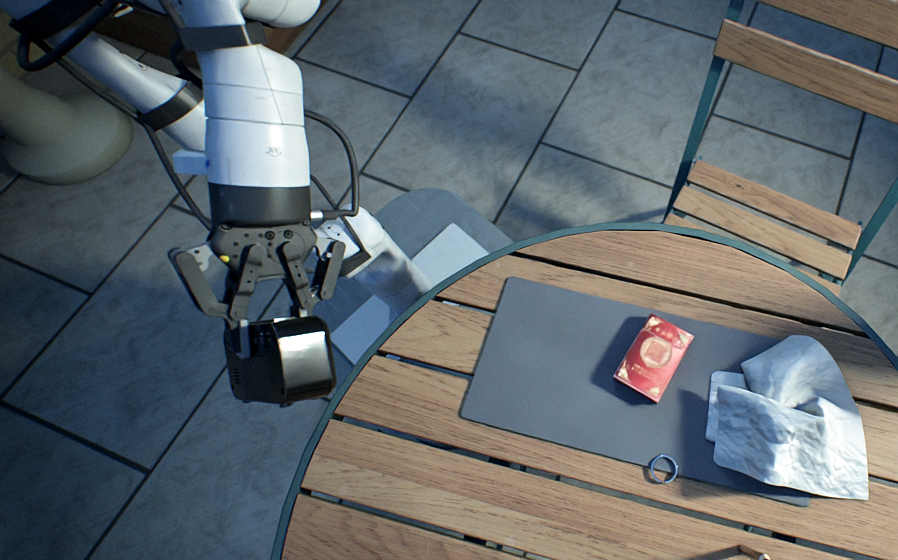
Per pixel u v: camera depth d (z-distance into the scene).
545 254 0.706
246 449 1.298
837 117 1.698
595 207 1.565
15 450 1.295
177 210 1.550
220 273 1.476
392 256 0.904
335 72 1.754
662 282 0.692
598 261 0.702
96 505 1.251
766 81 1.751
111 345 1.396
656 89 1.734
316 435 0.617
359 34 1.817
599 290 0.687
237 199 0.439
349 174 1.603
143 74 0.597
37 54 1.735
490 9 1.865
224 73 0.420
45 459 1.288
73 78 1.728
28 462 1.285
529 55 1.787
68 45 0.472
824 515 0.587
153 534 1.227
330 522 0.580
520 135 1.661
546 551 0.571
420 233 1.196
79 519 1.240
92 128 1.566
